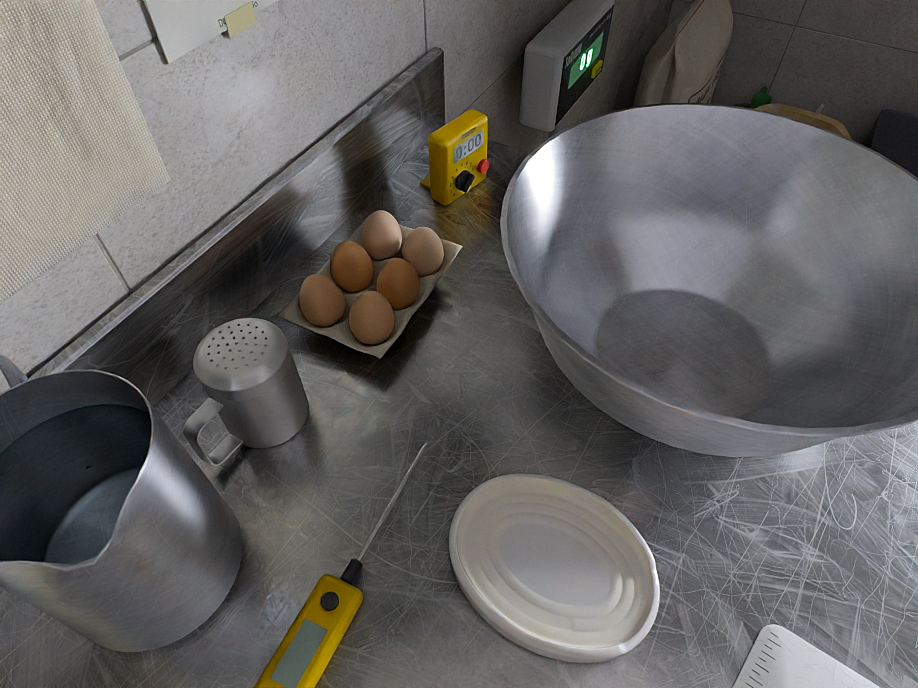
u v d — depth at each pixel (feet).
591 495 1.527
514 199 1.616
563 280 1.911
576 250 1.961
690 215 2.031
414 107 2.383
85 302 1.514
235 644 1.384
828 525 1.557
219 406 1.518
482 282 2.082
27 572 0.979
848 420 1.520
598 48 3.301
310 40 1.842
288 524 1.557
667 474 1.644
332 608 1.371
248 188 1.855
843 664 1.360
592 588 1.432
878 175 1.705
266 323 1.573
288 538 1.534
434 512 1.577
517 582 1.438
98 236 1.478
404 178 2.433
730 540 1.533
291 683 1.287
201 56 1.532
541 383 1.825
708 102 5.344
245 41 1.633
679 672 1.350
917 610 1.431
